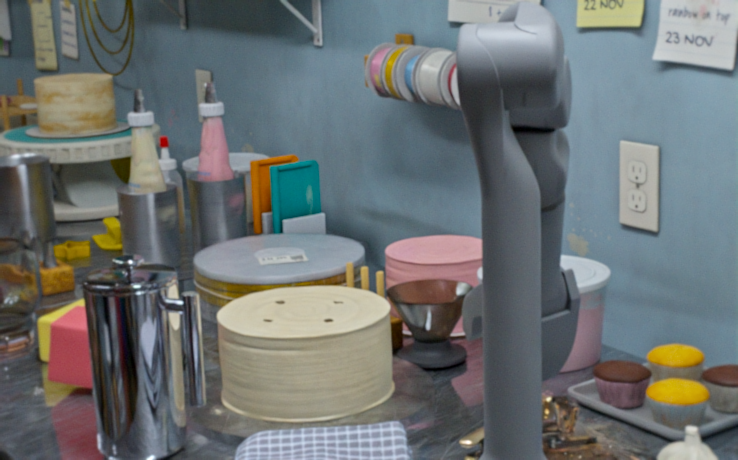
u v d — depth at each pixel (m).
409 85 2.055
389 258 1.849
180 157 3.022
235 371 1.525
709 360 1.743
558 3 1.874
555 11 1.882
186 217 2.613
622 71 1.790
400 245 1.908
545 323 1.308
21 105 3.430
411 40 2.177
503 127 0.982
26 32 3.732
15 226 2.424
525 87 0.968
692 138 1.704
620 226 1.841
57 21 3.520
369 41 2.293
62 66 3.546
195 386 1.414
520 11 1.006
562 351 1.340
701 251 1.723
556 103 0.981
